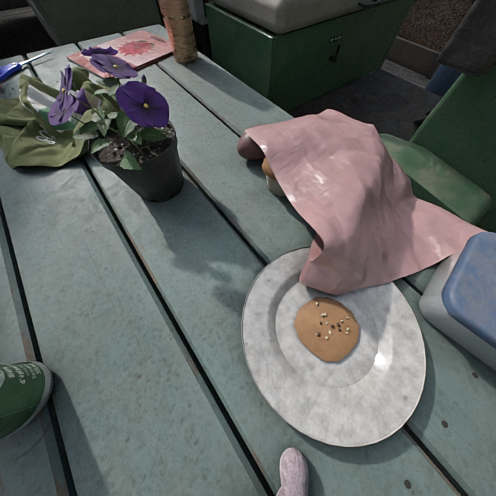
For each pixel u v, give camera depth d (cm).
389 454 20.1
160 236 31.4
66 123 39.6
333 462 19.8
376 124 115.1
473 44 45.6
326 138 29.5
